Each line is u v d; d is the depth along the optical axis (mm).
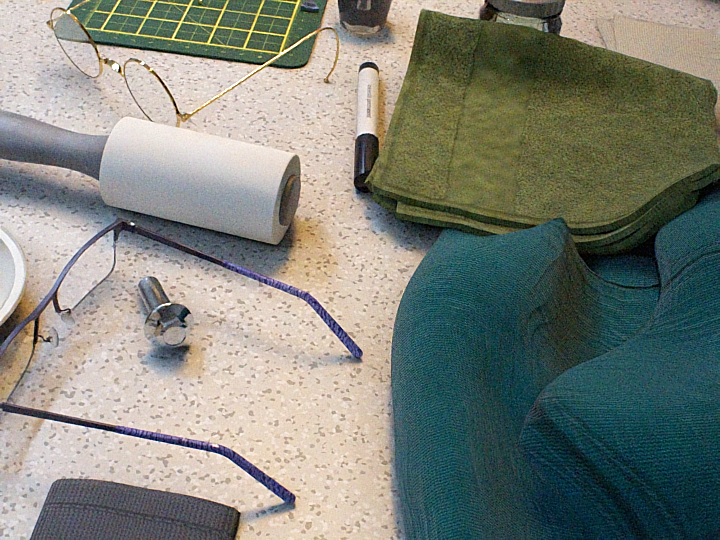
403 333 548
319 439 541
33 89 745
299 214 669
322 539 498
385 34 838
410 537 474
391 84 786
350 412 556
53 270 614
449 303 543
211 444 495
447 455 479
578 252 651
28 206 654
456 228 649
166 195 623
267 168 616
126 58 783
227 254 637
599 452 478
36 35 797
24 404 541
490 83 758
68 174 679
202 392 557
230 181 615
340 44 822
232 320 597
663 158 718
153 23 818
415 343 535
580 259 624
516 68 757
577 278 610
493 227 653
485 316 539
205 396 555
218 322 595
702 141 734
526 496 500
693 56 846
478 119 733
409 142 703
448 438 485
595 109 754
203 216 626
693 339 554
